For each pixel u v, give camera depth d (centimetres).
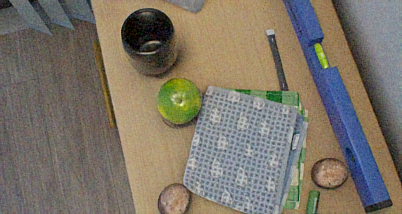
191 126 71.2
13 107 162.8
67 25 165.7
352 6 73.3
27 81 165.5
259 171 67.7
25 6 150.2
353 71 73.5
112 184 154.8
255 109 70.3
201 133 69.1
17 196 153.9
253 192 66.8
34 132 160.1
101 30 76.0
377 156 69.6
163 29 72.3
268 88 72.9
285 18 76.3
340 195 68.0
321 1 77.1
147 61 66.6
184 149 70.2
